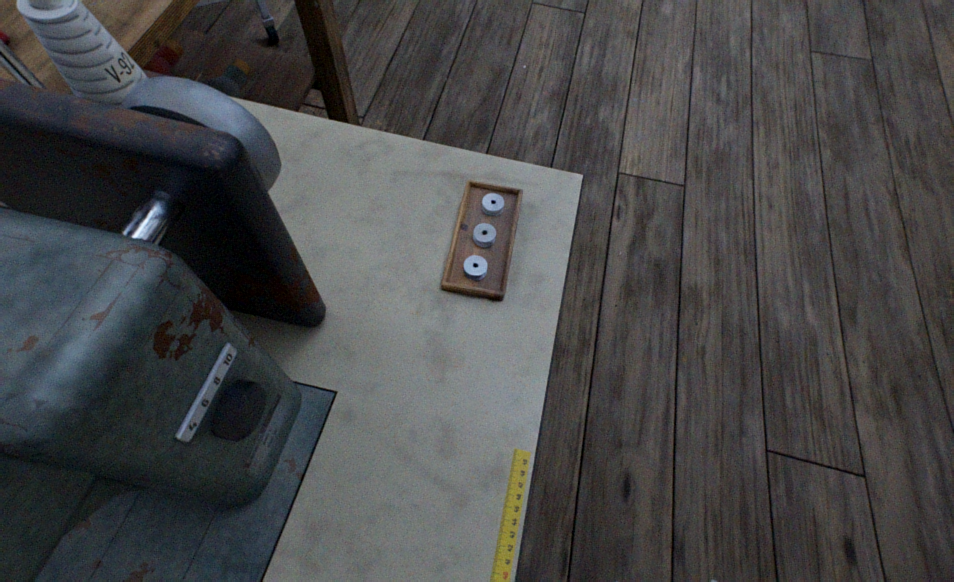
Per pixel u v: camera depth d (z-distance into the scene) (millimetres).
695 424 1290
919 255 1587
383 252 571
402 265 564
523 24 2024
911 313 1487
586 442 1250
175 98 326
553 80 1880
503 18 2034
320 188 608
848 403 1345
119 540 425
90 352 235
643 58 1967
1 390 220
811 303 1483
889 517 1220
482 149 1695
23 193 385
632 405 1303
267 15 1792
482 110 1783
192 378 299
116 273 249
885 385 1376
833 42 2064
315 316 496
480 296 547
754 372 1369
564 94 1848
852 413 1333
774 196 1670
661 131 1785
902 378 1389
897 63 2017
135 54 711
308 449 465
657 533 1165
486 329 533
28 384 222
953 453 1303
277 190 603
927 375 1398
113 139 306
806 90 1924
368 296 543
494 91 1833
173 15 761
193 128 309
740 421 1302
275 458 450
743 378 1359
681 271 1511
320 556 426
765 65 1981
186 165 306
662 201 1633
